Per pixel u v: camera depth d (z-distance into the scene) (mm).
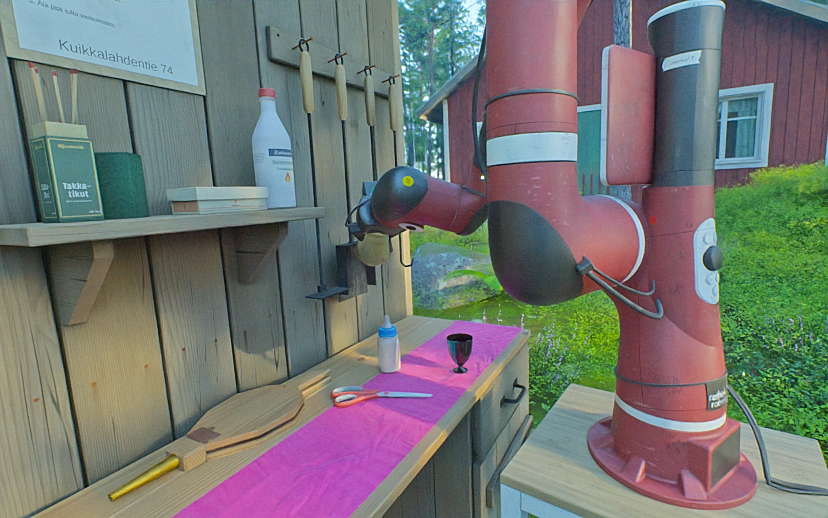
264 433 718
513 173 464
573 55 452
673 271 526
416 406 812
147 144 697
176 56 730
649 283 552
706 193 510
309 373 919
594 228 491
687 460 527
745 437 638
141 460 679
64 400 609
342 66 1028
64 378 610
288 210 752
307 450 684
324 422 768
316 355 1069
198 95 772
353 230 871
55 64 584
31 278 572
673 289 528
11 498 562
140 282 695
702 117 495
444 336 1205
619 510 505
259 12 883
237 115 845
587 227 481
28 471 576
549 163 453
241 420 733
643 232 541
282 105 945
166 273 732
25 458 573
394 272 1380
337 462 650
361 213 777
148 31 689
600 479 560
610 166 491
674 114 504
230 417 745
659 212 530
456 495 937
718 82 499
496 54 465
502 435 1030
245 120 862
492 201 496
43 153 498
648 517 493
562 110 449
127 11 660
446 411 788
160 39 705
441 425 743
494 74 470
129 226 525
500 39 459
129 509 570
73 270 557
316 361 1070
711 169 510
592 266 468
